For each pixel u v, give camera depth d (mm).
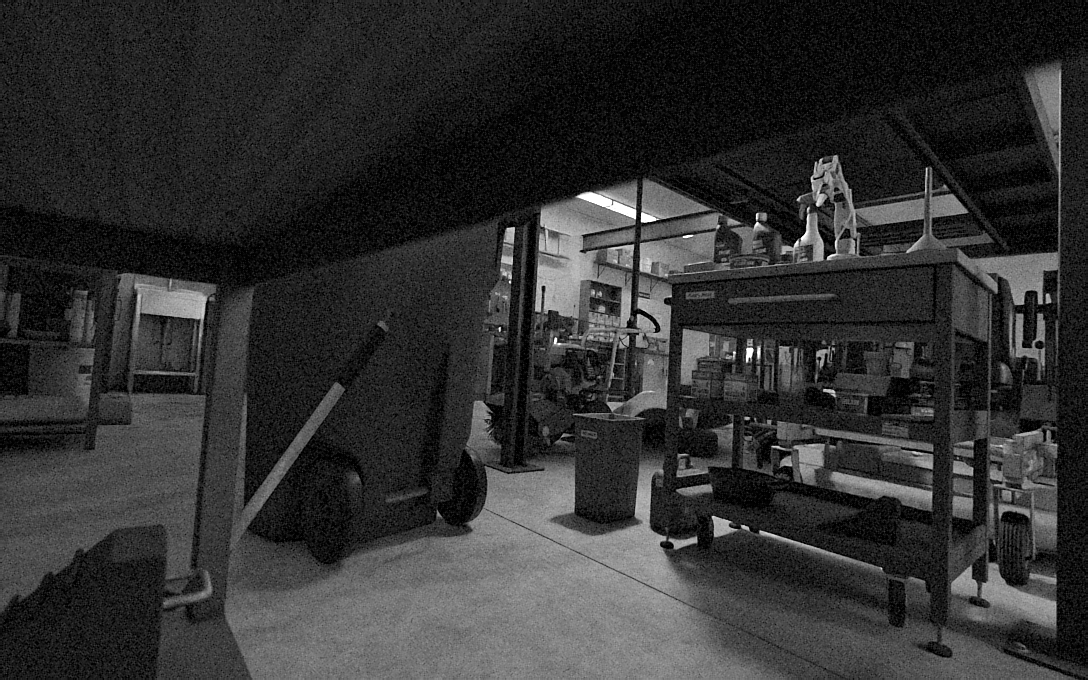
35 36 202
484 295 1968
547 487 2661
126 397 3727
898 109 118
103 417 3390
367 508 1602
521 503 2320
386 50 193
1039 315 8407
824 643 1277
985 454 1602
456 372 1853
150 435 3175
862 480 2370
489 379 7872
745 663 1159
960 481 2257
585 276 10107
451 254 1803
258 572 1417
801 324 1581
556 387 3773
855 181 3353
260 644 1082
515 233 3149
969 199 3492
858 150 2908
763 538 2092
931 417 1494
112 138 304
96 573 427
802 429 2448
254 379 1717
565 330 8579
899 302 1380
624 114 180
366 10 171
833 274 1511
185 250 614
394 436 1641
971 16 107
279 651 1063
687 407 1860
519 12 166
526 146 222
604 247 9600
